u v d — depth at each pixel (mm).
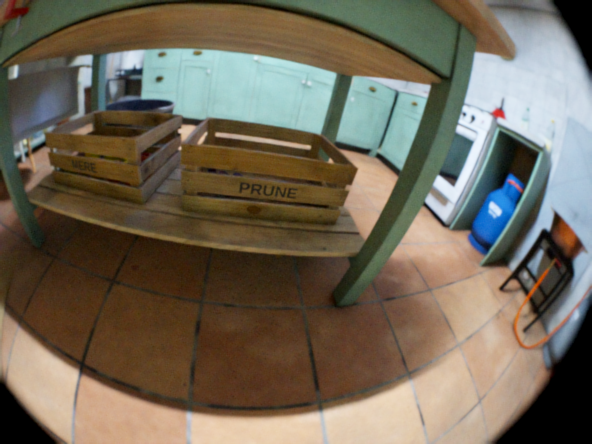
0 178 491
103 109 763
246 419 249
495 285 651
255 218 578
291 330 487
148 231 444
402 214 393
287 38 358
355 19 213
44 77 357
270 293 588
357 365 397
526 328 284
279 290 604
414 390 294
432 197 1268
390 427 204
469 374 269
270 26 285
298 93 1844
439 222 1203
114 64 1846
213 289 557
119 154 435
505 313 458
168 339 383
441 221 1222
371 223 1037
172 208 541
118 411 156
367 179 1594
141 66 1681
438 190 1209
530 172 685
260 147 796
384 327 509
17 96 244
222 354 390
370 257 470
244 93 1815
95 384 184
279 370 378
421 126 343
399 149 1817
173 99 1757
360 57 358
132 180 475
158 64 1552
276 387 335
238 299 547
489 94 1043
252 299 557
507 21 496
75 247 492
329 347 448
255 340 444
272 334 468
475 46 202
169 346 367
